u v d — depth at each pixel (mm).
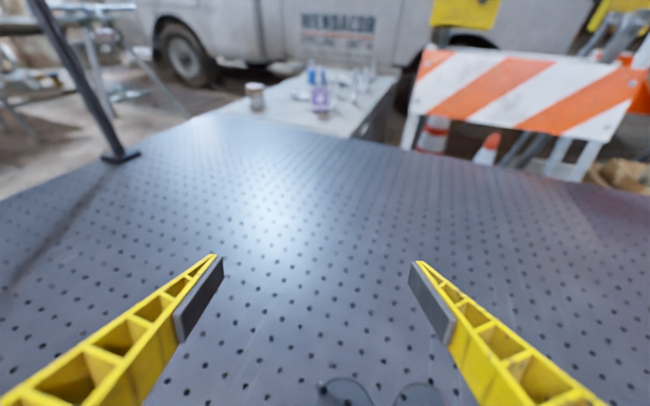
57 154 2045
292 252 384
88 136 2330
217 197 485
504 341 67
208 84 3676
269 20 2784
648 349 291
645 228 464
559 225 461
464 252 399
